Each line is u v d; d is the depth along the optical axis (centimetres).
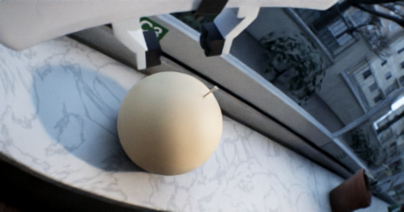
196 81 22.0
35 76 20.7
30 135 18.0
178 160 19.8
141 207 22.9
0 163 41.5
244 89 37.4
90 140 22.3
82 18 8.9
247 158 37.8
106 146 23.3
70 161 19.8
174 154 19.4
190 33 29.8
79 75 24.9
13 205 74.4
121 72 29.3
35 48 21.9
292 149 51.1
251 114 40.4
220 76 35.1
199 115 19.7
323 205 49.4
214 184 30.4
